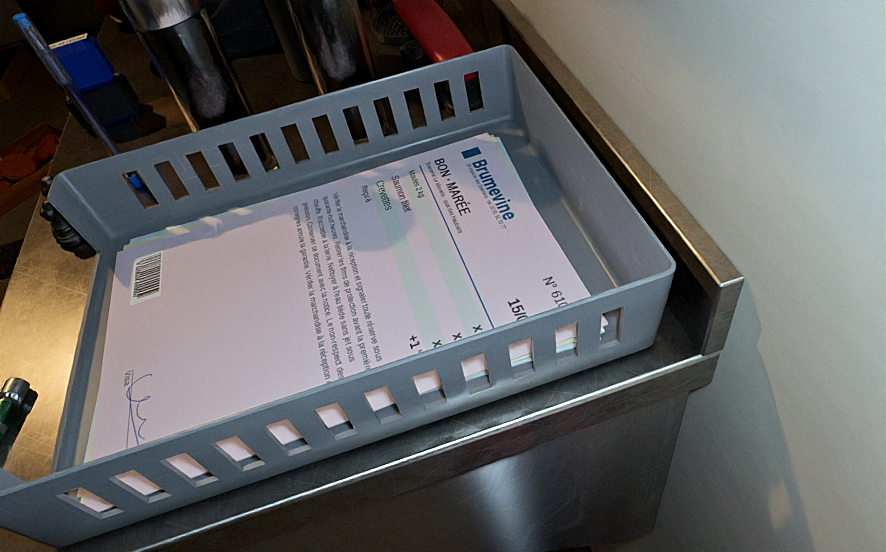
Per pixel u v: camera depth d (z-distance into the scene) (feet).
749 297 0.923
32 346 1.282
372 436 0.996
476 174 1.432
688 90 0.909
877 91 0.573
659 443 1.417
